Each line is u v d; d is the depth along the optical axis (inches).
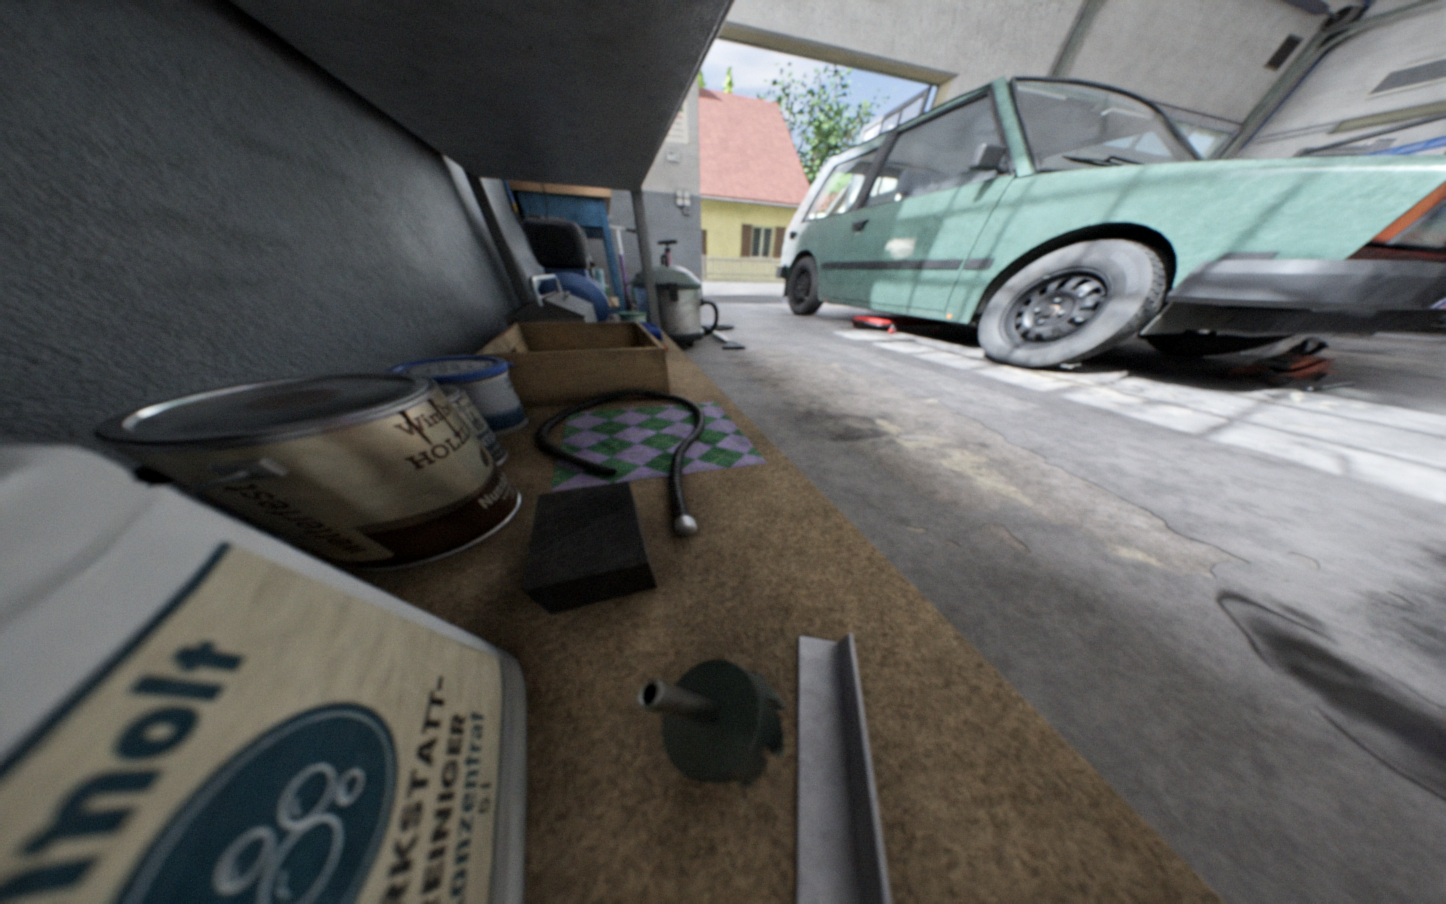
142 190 10.90
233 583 2.95
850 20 107.41
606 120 22.74
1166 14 127.04
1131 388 49.80
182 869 2.11
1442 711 12.39
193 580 2.69
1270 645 14.47
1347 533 21.31
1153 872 5.48
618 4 12.73
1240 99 157.34
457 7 13.11
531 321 33.64
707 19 13.35
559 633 8.79
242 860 2.37
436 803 4.09
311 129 18.68
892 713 7.38
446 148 29.21
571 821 5.81
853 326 102.42
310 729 3.07
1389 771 10.80
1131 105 145.43
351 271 19.24
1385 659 14.08
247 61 15.72
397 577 10.22
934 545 19.38
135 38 11.63
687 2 12.54
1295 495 25.07
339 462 7.63
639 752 6.67
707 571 10.74
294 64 18.53
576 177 37.37
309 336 15.66
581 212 69.97
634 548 9.13
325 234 17.98
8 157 8.44
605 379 22.96
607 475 15.16
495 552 11.21
